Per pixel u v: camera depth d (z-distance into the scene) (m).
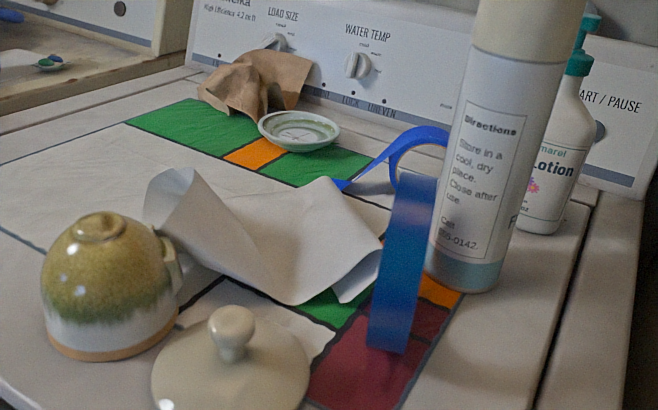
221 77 0.664
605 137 0.606
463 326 0.394
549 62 0.338
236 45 0.816
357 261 0.389
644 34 0.724
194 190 0.385
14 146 0.572
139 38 0.904
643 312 0.744
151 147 0.599
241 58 0.731
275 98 0.719
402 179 0.331
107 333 0.326
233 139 0.638
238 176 0.559
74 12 0.966
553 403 0.342
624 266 0.485
